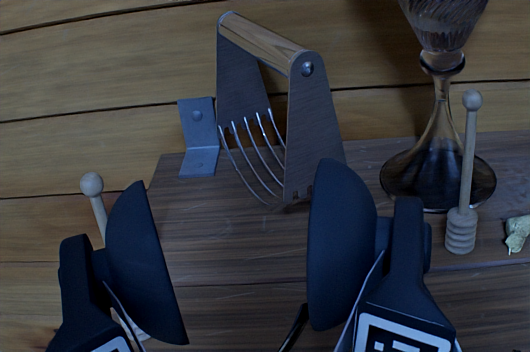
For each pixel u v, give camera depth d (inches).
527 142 18.43
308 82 13.79
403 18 17.60
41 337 26.88
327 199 4.74
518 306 12.59
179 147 20.55
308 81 13.78
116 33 18.31
